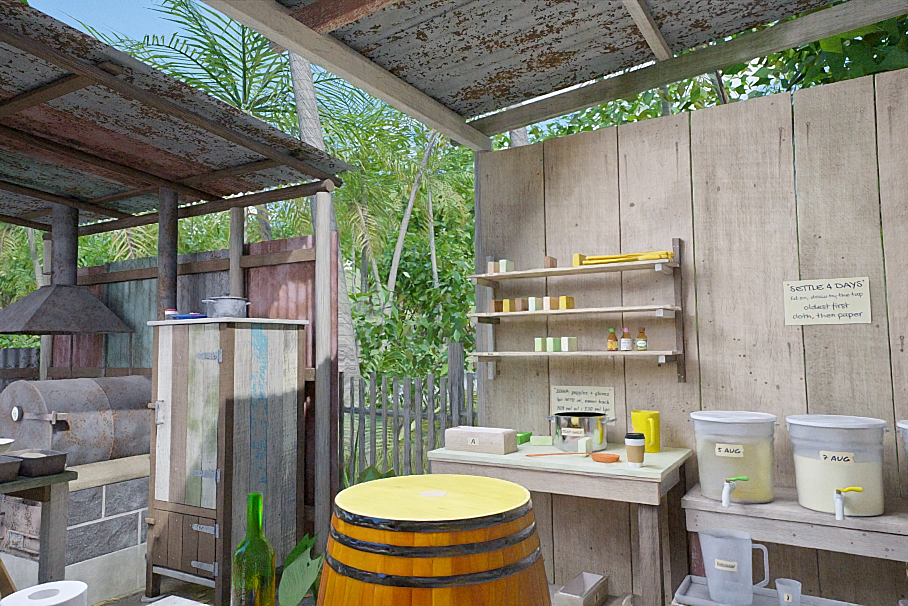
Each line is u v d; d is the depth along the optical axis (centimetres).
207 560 312.8
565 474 215.9
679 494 238.0
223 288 415.1
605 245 265.9
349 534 148.4
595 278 267.3
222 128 307.0
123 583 342.7
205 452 318.3
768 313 233.3
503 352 262.8
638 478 202.6
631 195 261.4
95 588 330.2
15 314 415.5
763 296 234.5
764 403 232.4
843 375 220.5
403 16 227.1
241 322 327.0
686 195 250.3
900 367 212.7
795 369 228.0
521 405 281.7
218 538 310.1
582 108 283.3
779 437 229.5
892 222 215.9
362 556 144.1
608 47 261.2
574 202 274.0
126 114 310.1
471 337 840.1
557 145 279.5
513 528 148.9
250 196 396.9
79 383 351.4
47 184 425.8
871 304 217.6
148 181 382.9
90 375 478.1
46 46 240.7
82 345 494.1
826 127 227.3
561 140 278.7
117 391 360.4
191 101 294.1
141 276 453.0
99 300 449.8
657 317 253.5
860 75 863.6
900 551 180.4
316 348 360.9
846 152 223.8
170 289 407.8
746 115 240.9
